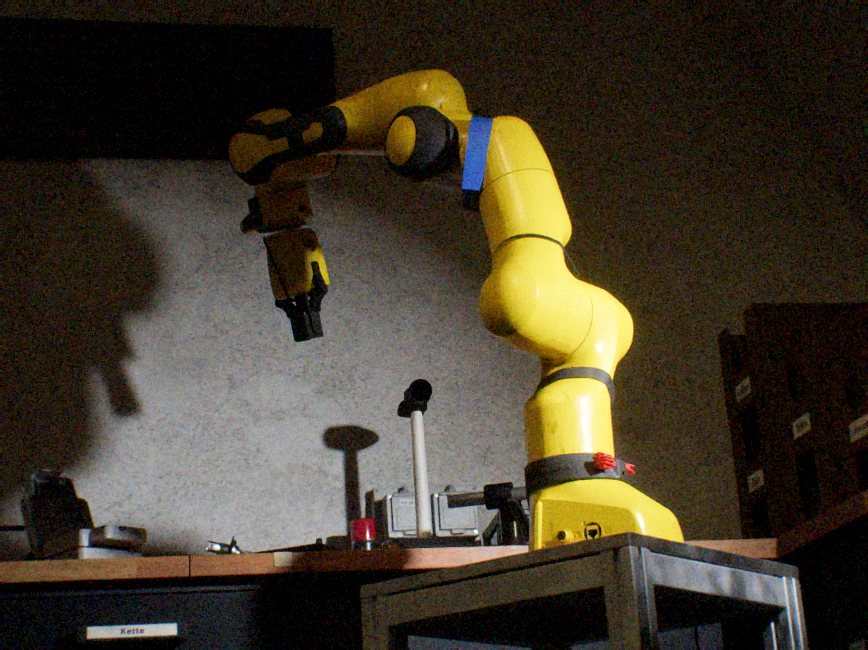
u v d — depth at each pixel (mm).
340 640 2462
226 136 3385
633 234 3512
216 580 2458
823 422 2939
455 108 2434
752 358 3214
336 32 3535
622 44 3647
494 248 2240
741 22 3609
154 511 3160
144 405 3219
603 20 3656
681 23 3687
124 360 3239
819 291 3546
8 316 3225
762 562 2081
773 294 3525
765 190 3598
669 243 3520
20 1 3428
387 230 3417
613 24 3657
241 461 3218
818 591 2935
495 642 2248
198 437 3218
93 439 3182
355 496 3236
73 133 3329
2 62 3349
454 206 3460
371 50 3536
